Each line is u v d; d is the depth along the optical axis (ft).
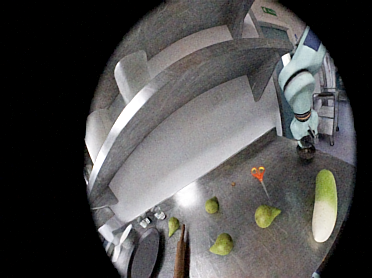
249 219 0.882
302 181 0.807
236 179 1.517
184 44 0.970
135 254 0.852
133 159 1.296
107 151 0.440
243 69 1.060
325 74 3.375
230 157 1.797
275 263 0.434
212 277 0.538
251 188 1.210
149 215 1.693
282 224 0.644
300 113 0.539
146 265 0.687
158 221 1.489
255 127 1.798
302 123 0.615
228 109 1.550
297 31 1.859
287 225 0.606
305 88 0.354
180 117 1.378
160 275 0.587
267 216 0.663
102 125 0.506
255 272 0.457
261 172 1.339
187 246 0.891
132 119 0.505
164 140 1.409
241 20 0.702
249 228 0.803
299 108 0.509
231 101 1.516
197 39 0.991
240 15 0.637
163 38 0.694
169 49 0.927
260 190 1.103
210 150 1.699
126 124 0.475
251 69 1.173
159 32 0.562
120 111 0.944
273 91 1.641
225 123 1.616
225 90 1.428
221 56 0.549
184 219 1.300
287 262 0.385
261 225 0.672
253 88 1.439
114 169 0.925
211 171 1.764
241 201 1.129
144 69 0.900
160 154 1.456
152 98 0.524
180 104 1.175
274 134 1.914
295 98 0.465
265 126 1.856
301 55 0.290
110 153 0.500
